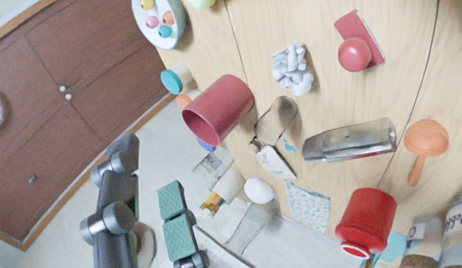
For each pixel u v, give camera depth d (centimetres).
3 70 64.7
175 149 123.1
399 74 16.7
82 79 105.9
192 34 32.3
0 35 55.7
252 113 38.0
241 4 22.9
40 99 87.7
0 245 68.2
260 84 31.3
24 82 77.1
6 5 75.6
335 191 38.5
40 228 94.3
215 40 30.2
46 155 97.3
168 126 142.2
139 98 144.1
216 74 36.3
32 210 91.7
